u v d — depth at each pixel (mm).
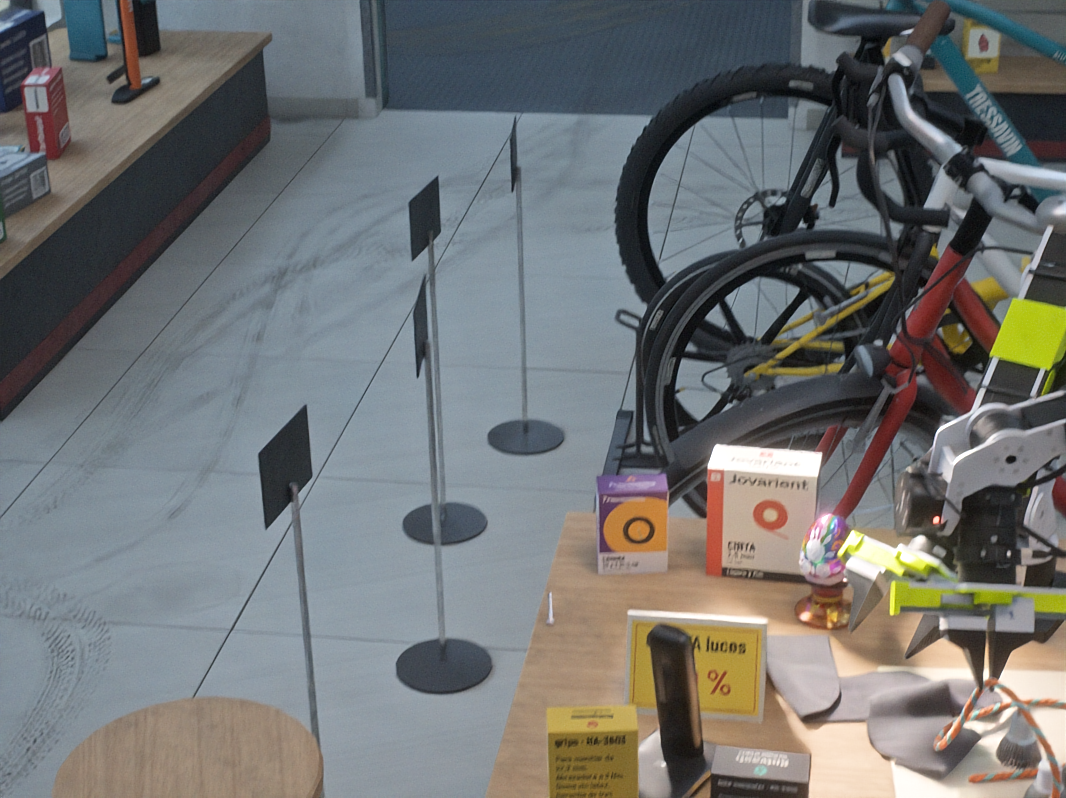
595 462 3865
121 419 4104
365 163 5768
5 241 4132
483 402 4145
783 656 2061
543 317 4592
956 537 1916
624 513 2203
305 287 4813
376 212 5343
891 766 1878
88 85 5327
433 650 3198
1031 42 3846
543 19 7457
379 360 4373
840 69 3257
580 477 3804
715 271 3228
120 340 4516
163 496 3766
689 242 5058
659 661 1808
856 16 3345
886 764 1881
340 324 4580
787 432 2586
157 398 4202
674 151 5815
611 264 4917
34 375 4256
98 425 4079
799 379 4221
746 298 4677
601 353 4381
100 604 3385
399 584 3428
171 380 4292
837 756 1896
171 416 4113
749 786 1677
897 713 1936
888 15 3355
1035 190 3975
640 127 6059
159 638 3274
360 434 4009
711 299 3253
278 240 5145
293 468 2483
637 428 3797
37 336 4270
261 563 3509
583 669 2052
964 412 2616
